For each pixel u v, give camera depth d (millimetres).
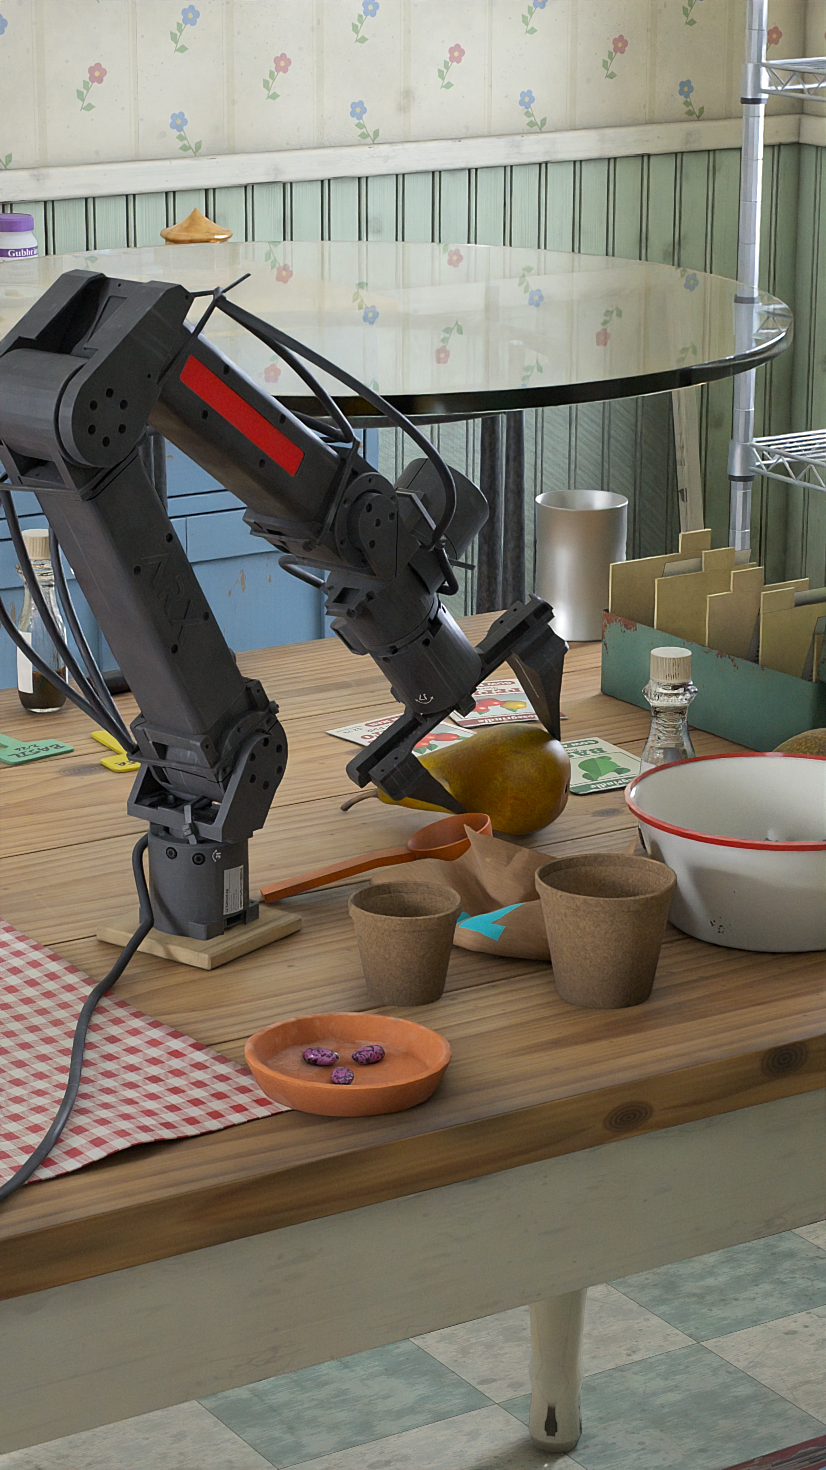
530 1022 1938
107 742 2461
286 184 4361
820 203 4772
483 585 3581
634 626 2548
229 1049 1897
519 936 2024
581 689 2610
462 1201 1878
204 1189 1718
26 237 4070
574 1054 1891
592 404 4665
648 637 2536
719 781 2166
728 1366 3148
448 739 2471
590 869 2000
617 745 2467
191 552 3939
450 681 2162
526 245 4582
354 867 2137
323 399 2005
